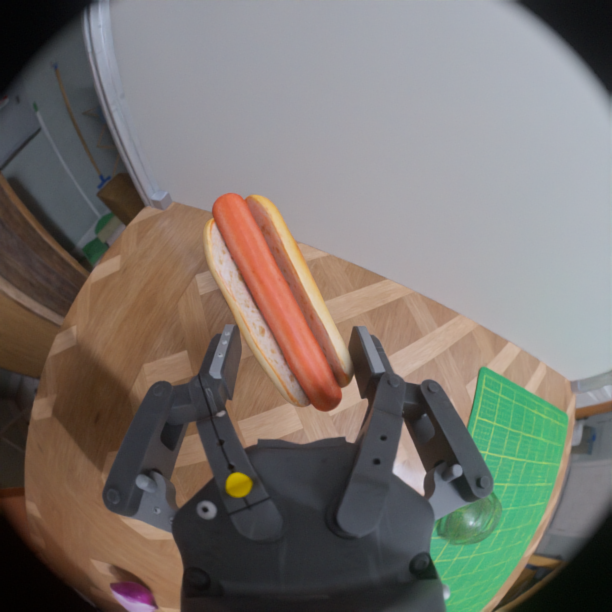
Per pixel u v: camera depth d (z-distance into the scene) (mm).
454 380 266
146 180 289
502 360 287
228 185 273
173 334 252
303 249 325
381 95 119
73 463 143
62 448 146
